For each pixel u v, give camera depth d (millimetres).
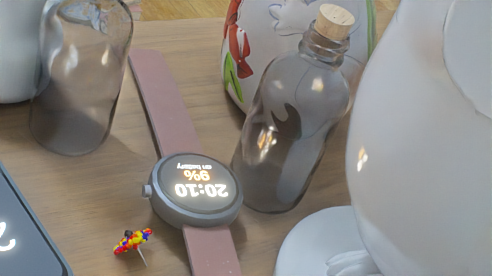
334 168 373
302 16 325
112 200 309
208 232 292
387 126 216
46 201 298
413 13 206
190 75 399
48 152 320
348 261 292
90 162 323
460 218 208
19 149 316
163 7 2157
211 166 314
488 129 192
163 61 392
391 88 215
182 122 344
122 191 315
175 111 350
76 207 300
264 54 343
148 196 298
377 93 222
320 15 280
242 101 370
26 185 301
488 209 203
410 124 208
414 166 210
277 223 329
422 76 203
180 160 311
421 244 224
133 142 342
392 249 237
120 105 361
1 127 323
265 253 312
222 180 309
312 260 302
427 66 199
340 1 326
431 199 211
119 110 358
